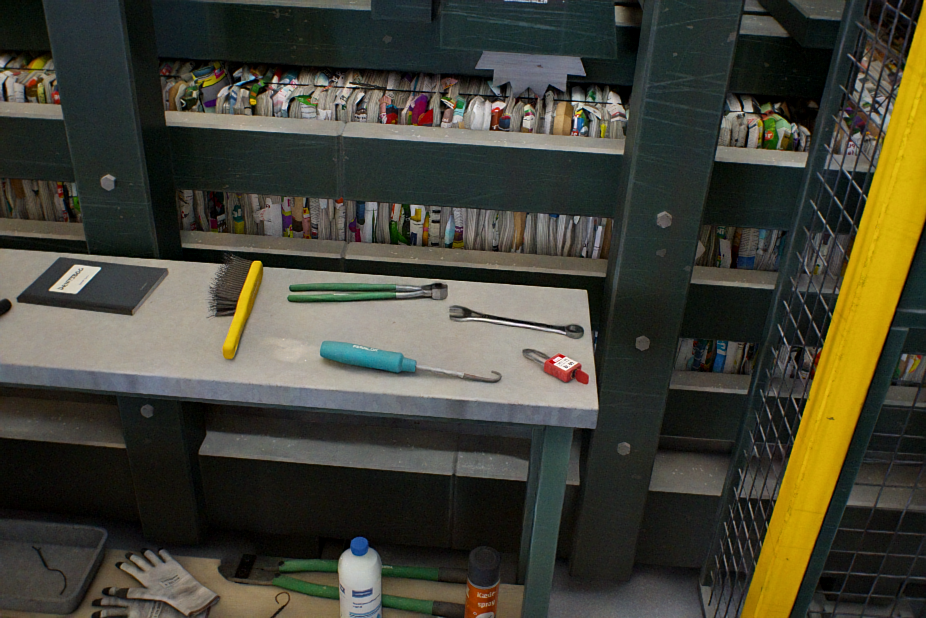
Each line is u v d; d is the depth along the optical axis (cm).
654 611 216.4
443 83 187.9
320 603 189.4
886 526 201.6
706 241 185.4
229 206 189.3
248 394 138.4
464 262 183.1
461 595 192.9
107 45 150.8
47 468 210.5
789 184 168.8
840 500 142.5
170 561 193.6
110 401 216.6
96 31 149.7
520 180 172.2
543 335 151.8
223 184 177.0
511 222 186.0
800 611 156.2
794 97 197.3
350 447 208.1
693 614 216.0
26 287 158.0
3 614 182.8
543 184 172.3
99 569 194.3
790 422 197.1
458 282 165.9
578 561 205.4
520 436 213.2
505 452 208.9
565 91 177.9
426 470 202.8
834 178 167.5
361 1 184.2
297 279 164.4
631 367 177.0
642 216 160.2
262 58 187.1
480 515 208.2
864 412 133.5
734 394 194.3
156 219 169.5
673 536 207.5
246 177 175.9
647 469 190.0
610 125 175.8
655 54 145.3
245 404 144.0
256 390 137.9
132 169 162.4
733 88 183.4
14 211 193.0
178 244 182.2
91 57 152.1
